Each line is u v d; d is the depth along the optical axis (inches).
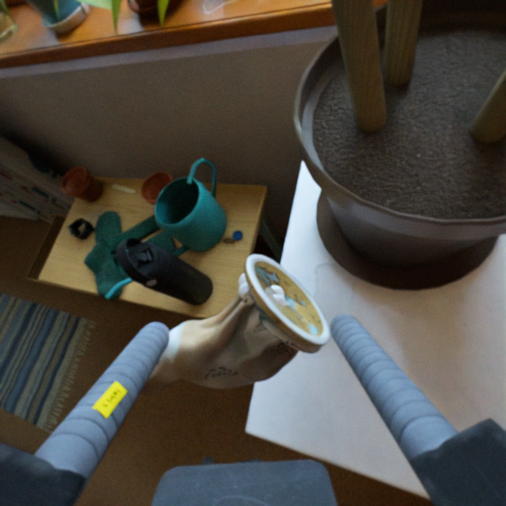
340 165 8.65
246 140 29.42
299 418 12.62
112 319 61.48
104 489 49.79
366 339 5.18
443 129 8.05
